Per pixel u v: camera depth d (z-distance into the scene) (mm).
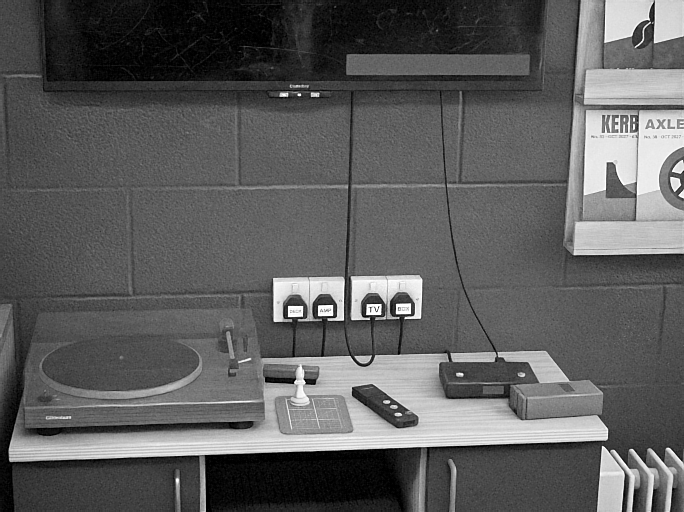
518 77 2684
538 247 2869
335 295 2806
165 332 2814
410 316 2815
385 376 2736
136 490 2438
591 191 2807
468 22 2641
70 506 2430
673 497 2830
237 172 2741
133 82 2590
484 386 2619
